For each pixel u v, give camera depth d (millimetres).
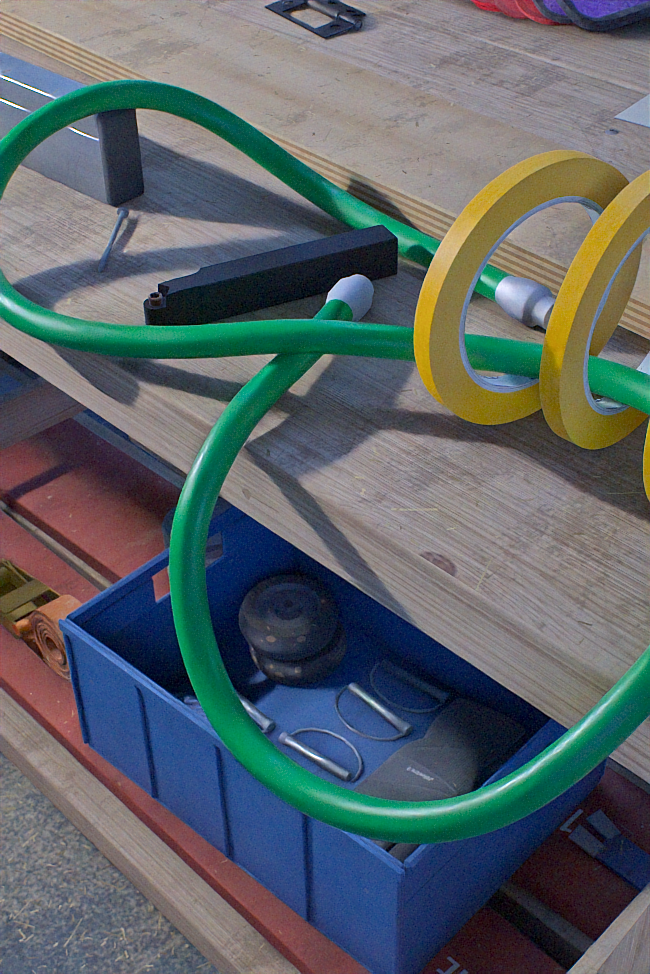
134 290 637
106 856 1264
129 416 599
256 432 546
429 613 497
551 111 792
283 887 1140
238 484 556
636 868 1170
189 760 1149
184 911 1177
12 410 1540
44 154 725
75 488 1612
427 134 726
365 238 630
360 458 531
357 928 1079
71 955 1232
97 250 669
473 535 493
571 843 1199
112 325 578
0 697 1379
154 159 750
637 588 469
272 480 535
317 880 1088
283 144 729
